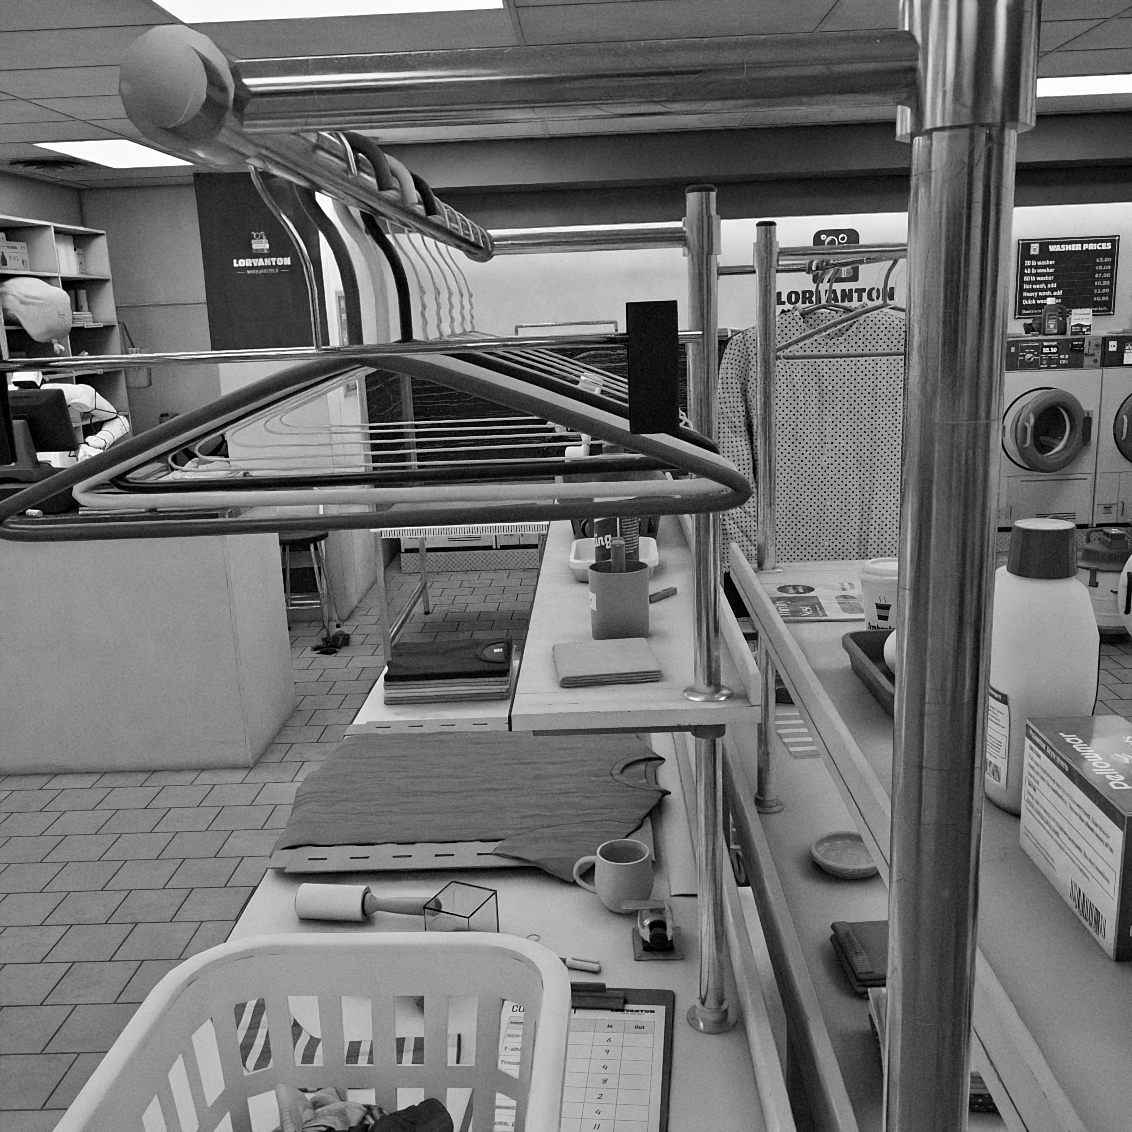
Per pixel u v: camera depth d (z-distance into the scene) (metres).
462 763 2.152
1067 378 7.429
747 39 0.334
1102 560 5.539
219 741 4.497
